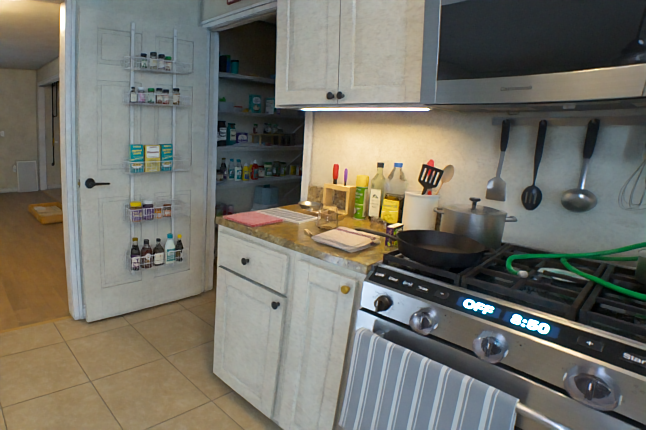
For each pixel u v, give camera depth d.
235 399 1.809
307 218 1.723
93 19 2.241
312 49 1.615
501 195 1.281
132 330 2.467
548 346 0.742
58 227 4.941
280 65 1.776
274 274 1.459
